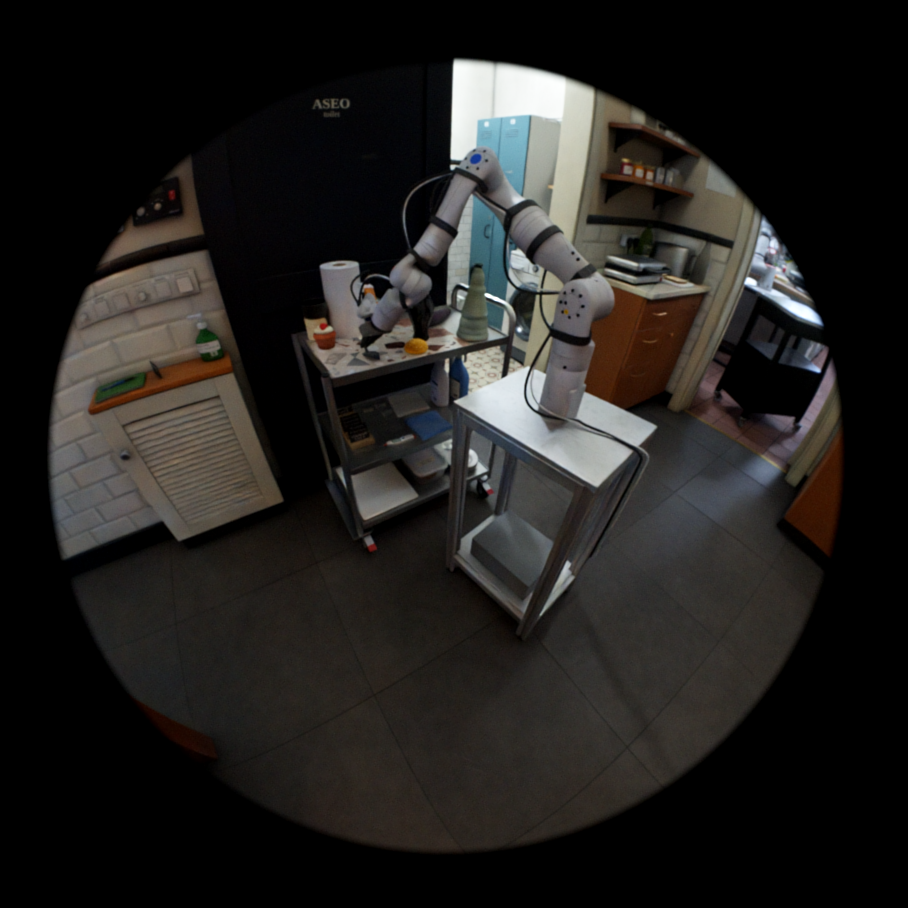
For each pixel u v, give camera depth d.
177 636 1.181
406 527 1.626
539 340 2.282
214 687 1.062
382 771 0.923
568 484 0.746
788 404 2.206
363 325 0.993
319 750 0.955
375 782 0.899
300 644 1.206
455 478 1.084
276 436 1.486
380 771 0.923
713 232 1.821
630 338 1.855
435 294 1.508
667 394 2.486
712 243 1.857
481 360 3.004
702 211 1.819
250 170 0.910
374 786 0.890
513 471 1.343
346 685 1.110
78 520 1.206
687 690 1.088
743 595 1.363
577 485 0.726
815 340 1.843
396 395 1.534
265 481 1.474
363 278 1.302
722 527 1.657
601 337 2.011
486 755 0.966
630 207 1.880
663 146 1.659
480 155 0.717
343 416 1.331
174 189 0.831
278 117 0.849
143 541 1.440
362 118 0.974
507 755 0.966
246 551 1.492
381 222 1.220
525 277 2.583
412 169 1.158
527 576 1.175
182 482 1.266
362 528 1.399
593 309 0.660
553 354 0.773
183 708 0.990
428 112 1.049
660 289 1.744
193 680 1.069
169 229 0.912
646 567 1.486
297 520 1.637
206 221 0.923
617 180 1.610
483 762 0.951
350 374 0.973
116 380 1.044
